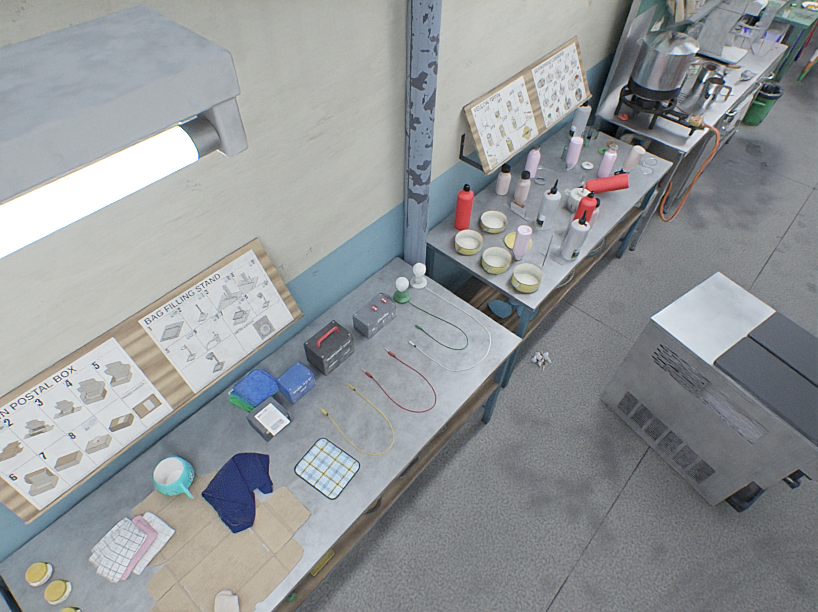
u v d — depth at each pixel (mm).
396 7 1680
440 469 2703
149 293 1547
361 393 2070
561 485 2666
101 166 353
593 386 3040
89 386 1476
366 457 1904
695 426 2441
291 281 2045
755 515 2598
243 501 1759
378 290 2413
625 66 3231
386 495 2156
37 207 330
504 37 2261
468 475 2687
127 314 1527
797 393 2105
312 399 2048
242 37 1330
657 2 3059
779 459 2136
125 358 1527
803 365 2191
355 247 2263
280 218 1801
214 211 1564
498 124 2449
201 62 347
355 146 1897
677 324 2341
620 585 2384
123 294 1479
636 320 3358
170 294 1586
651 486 2675
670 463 2710
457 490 2637
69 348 1441
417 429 1978
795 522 2582
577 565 2431
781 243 3845
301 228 1916
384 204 2253
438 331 2272
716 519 2580
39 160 304
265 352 2176
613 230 3213
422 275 2377
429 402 2052
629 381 2684
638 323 3342
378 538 2484
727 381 2172
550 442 2813
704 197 4162
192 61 347
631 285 3548
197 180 1459
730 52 3826
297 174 1747
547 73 2639
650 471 2725
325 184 1884
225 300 1700
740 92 3530
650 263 3685
